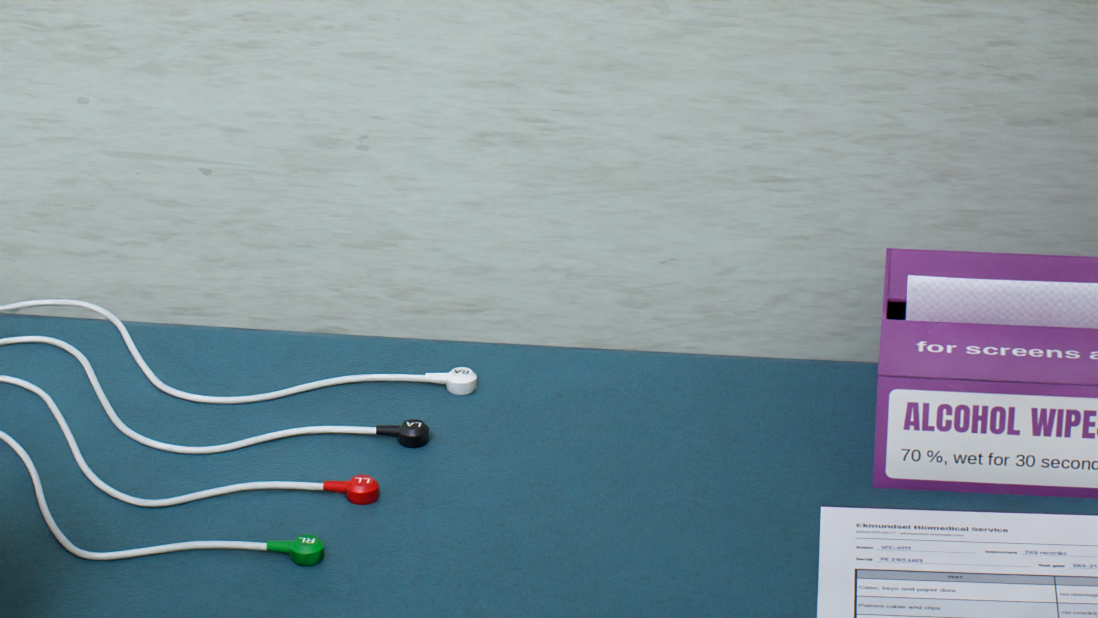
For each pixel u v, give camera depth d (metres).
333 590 1.093
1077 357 1.142
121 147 1.334
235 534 1.136
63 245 1.357
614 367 1.262
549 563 1.107
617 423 1.213
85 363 1.275
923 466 1.144
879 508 1.132
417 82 1.294
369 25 1.290
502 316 1.325
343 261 1.331
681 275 1.301
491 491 1.162
